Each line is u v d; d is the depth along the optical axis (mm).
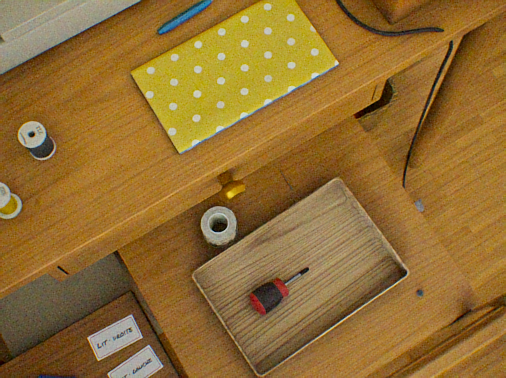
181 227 1129
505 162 1634
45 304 1219
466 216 1602
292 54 872
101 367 1116
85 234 822
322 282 1101
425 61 1703
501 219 1599
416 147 1528
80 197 834
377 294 1081
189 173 839
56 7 817
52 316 1213
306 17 883
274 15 885
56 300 1220
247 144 848
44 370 1116
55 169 843
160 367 1114
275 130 852
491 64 1698
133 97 866
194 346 1082
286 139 923
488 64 1698
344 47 879
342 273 1105
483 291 1557
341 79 868
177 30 889
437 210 1607
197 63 871
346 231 1121
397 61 873
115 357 1120
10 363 1120
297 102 861
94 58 880
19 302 1220
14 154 849
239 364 1074
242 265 1110
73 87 871
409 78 1692
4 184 794
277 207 1136
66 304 1218
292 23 882
